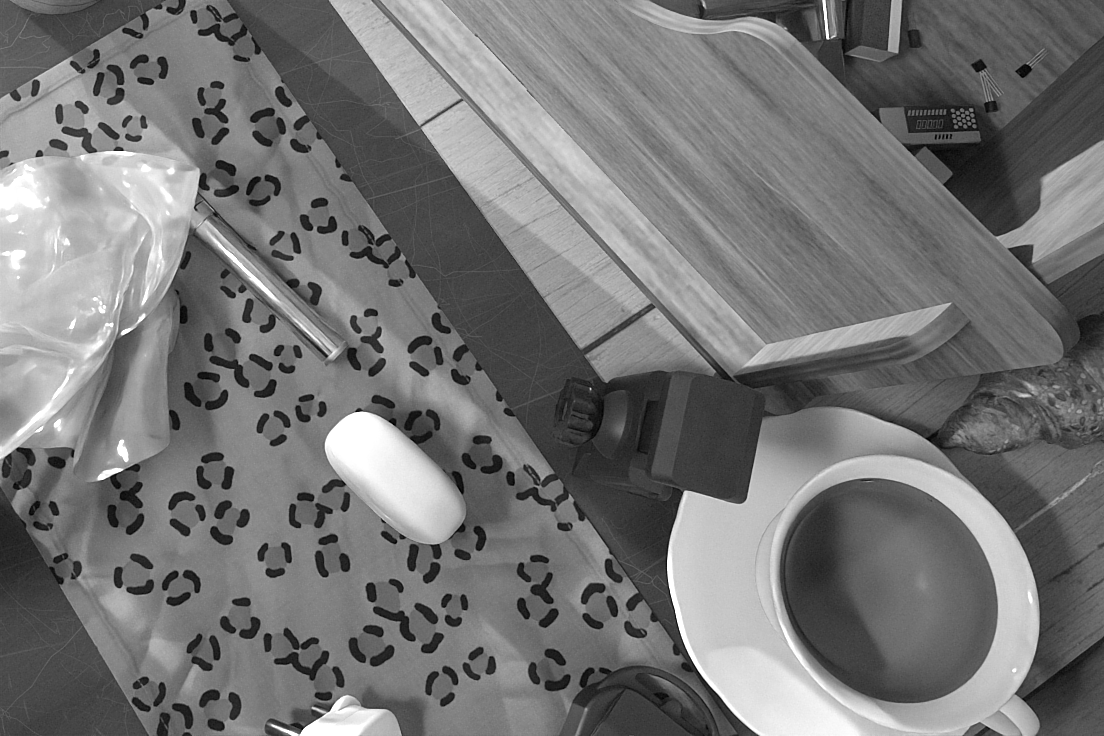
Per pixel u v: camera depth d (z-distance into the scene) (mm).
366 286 584
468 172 595
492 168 596
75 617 549
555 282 583
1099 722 520
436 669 544
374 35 611
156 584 552
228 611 549
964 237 398
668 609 552
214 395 571
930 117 560
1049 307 393
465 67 576
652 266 555
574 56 520
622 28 477
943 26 583
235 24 614
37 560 554
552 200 592
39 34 612
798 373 496
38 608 550
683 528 540
